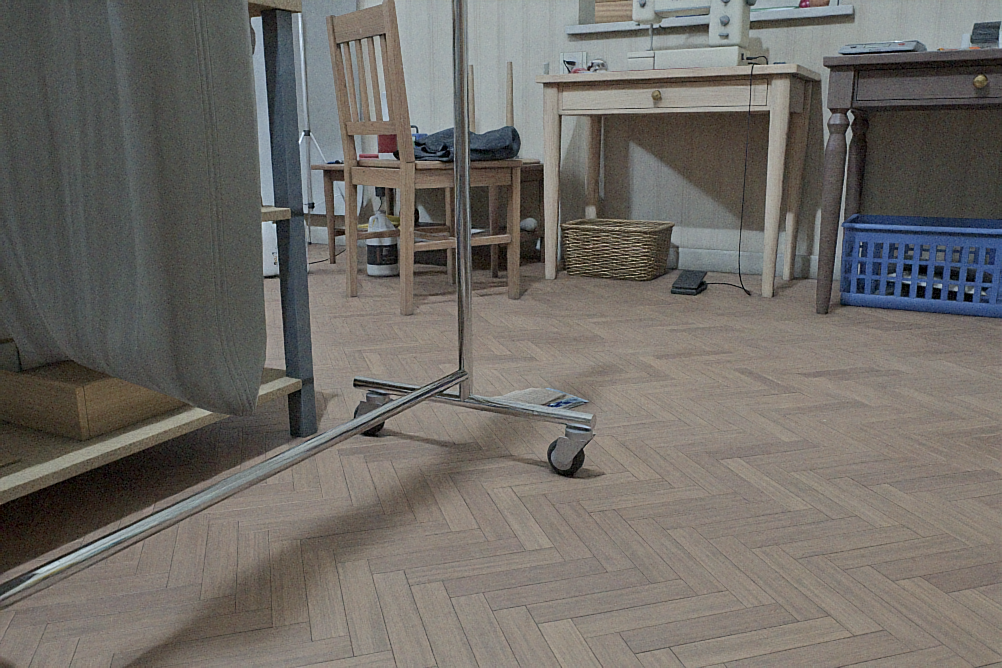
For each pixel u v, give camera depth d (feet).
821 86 9.672
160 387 1.846
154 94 1.574
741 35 8.970
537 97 11.421
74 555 2.479
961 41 8.918
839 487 4.112
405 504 3.946
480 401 4.427
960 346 6.837
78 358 2.092
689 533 3.640
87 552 2.509
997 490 4.063
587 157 10.950
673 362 6.403
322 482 4.204
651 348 6.831
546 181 9.918
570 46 11.041
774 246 8.808
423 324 7.761
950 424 4.993
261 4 4.162
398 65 7.604
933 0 8.964
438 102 12.193
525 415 4.304
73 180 1.872
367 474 4.301
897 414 5.179
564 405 5.318
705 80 8.824
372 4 12.390
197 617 3.022
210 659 2.778
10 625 2.979
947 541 3.555
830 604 3.082
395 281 10.107
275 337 7.287
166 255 1.656
